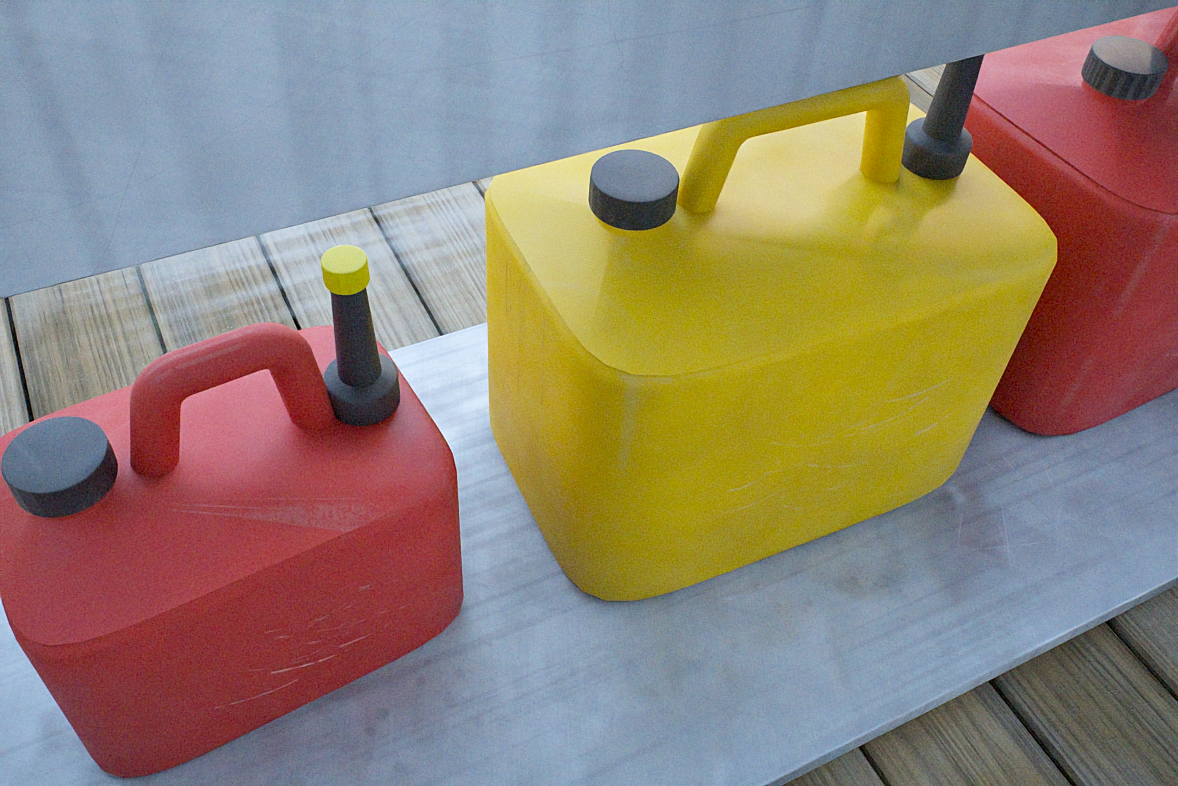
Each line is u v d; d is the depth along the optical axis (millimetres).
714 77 229
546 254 699
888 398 754
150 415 608
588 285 673
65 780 706
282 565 633
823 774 903
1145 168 796
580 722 752
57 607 594
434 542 705
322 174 201
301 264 1300
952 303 706
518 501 879
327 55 185
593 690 769
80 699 624
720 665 788
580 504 748
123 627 596
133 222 190
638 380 641
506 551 845
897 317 691
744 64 230
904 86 715
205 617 622
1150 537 888
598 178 675
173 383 603
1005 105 857
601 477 712
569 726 750
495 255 758
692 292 671
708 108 234
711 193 700
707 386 653
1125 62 808
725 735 751
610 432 677
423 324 1241
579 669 780
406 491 668
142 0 165
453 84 201
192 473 646
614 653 790
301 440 679
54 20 161
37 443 609
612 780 725
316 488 656
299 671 713
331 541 643
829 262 700
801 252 701
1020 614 831
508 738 741
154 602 605
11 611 597
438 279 1297
